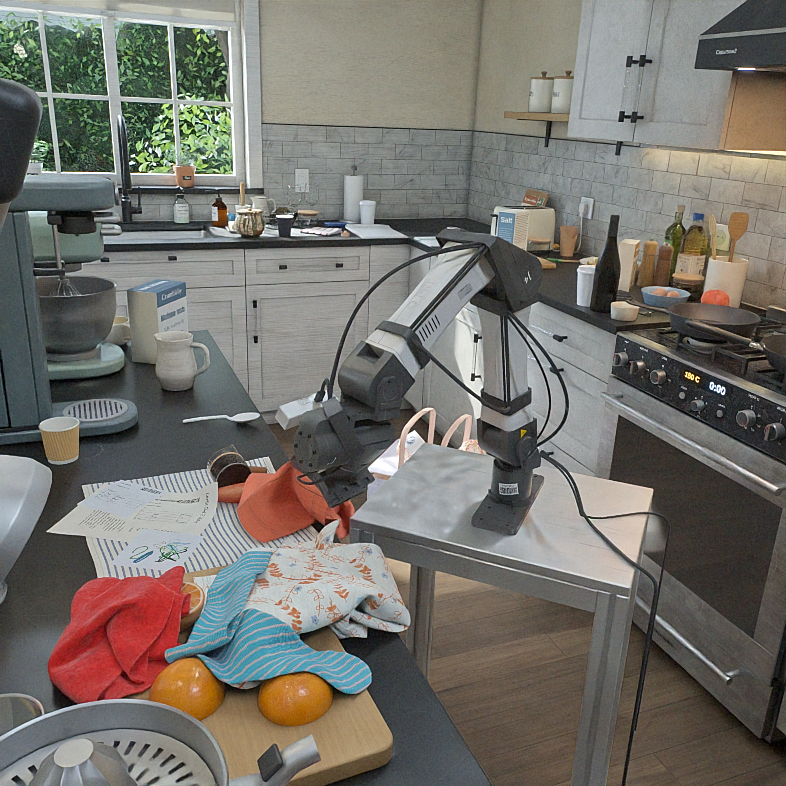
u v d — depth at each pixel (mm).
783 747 2038
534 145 3786
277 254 3533
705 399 2030
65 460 1317
